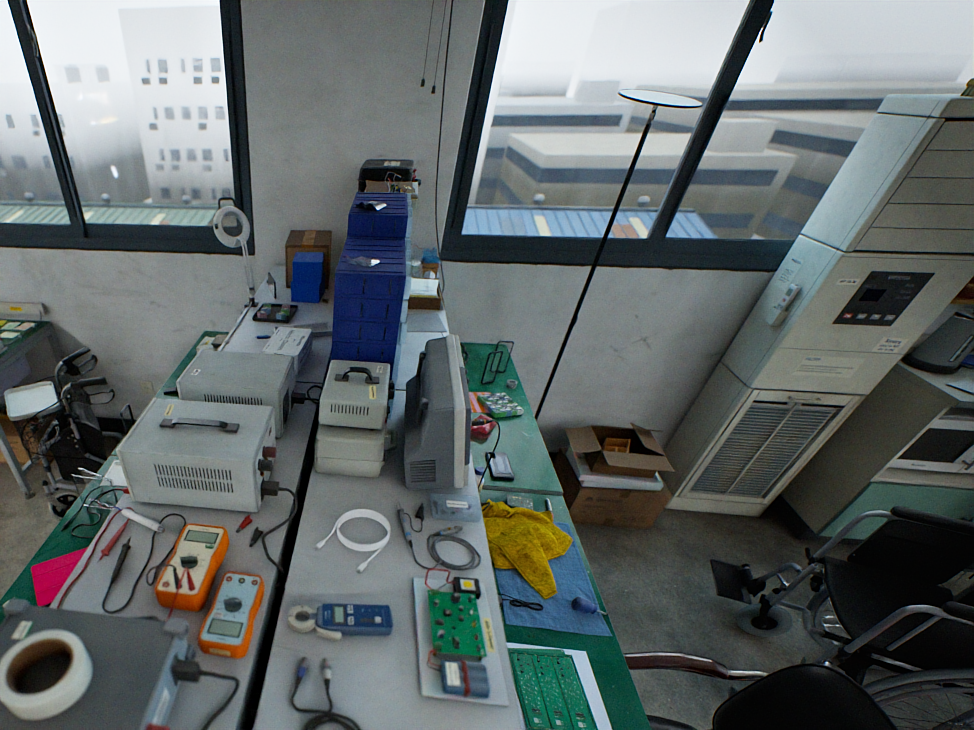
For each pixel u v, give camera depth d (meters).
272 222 2.291
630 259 2.254
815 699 1.120
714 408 2.461
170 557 0.883
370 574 0.917
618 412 2.757
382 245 1.253
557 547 1.425
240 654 0.770
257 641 0.807
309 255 1.953
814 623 2.190
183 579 0.846
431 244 2.248
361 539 0.986
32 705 0.579
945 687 1.444
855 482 2.307
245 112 2.113
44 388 2.357
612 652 1.173
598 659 1.160
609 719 1.053
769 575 2.049
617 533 2.629
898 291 1.912
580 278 2.337
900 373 2.157
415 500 1.074
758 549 2.529
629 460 2.367
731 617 2.219
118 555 0.954
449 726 0.702
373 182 1.765
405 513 1.028
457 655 0.776
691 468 2.584
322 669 0.763
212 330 2.815
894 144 1.713
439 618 0.807
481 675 0.729
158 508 1.056
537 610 1.263
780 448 2.439
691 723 1.863
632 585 2.363
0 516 2.792
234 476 0.966
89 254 2.633
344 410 1.059
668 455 2.789
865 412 2.294
